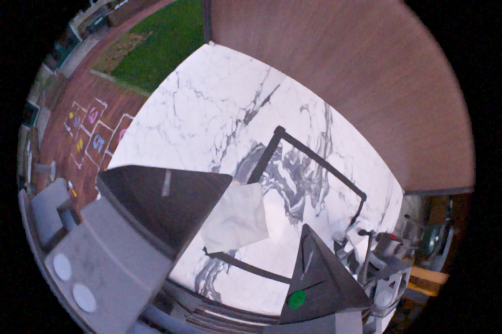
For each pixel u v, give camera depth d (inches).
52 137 28.19
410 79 4.61
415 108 6.17
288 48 11.42
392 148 13.06
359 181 15.19
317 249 2.20
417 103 5.55
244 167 13.54
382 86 8.07
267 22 9.19
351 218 14.51
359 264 7.78
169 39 41.49
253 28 10.58
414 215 56.01
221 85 14.19
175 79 13.65
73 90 33.86
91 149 35.69
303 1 5.26
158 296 8.79
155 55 40.69
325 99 15.32
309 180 14.22
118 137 38.25
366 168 15.60
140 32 43.64
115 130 38.26
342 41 7.18
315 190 14.19
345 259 9.73
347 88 11.66
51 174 24.49
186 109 13.44
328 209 14.18
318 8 5.29
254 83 14.69
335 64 10.03
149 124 12.79
